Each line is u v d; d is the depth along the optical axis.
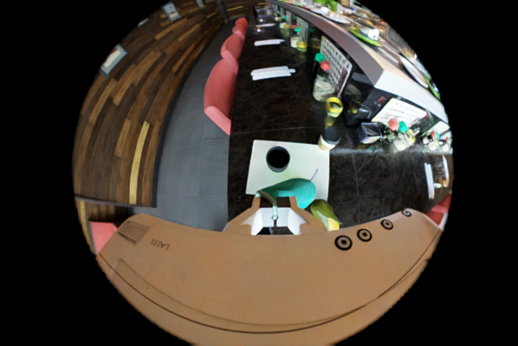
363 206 0.375
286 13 0.679
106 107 0.492
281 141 0.484
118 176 0.773
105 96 0.425
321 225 0.059
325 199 0.409
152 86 1.134
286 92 0.540
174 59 1.387
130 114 0.883
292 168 0.453
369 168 0.403
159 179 1.409
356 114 0.375
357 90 0.315
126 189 0.872
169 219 1.249
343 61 0.313
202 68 1.908
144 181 1.175
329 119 0.477
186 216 1.225
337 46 0.308
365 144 0.427
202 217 1.196
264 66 0.617
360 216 0.369
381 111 0.307
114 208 1.108
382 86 0.193
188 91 1.754
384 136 0.360
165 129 1.560
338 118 0.472
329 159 0.440
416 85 0.117
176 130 1.551
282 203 0.085
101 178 0.530
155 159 1.382
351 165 0.420
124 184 0.850
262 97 0.551
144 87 0.992
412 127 0.338
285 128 0.496
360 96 0.309
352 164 0.420
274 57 0.634
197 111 1.561
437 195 0.234
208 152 1.360
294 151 0.467
